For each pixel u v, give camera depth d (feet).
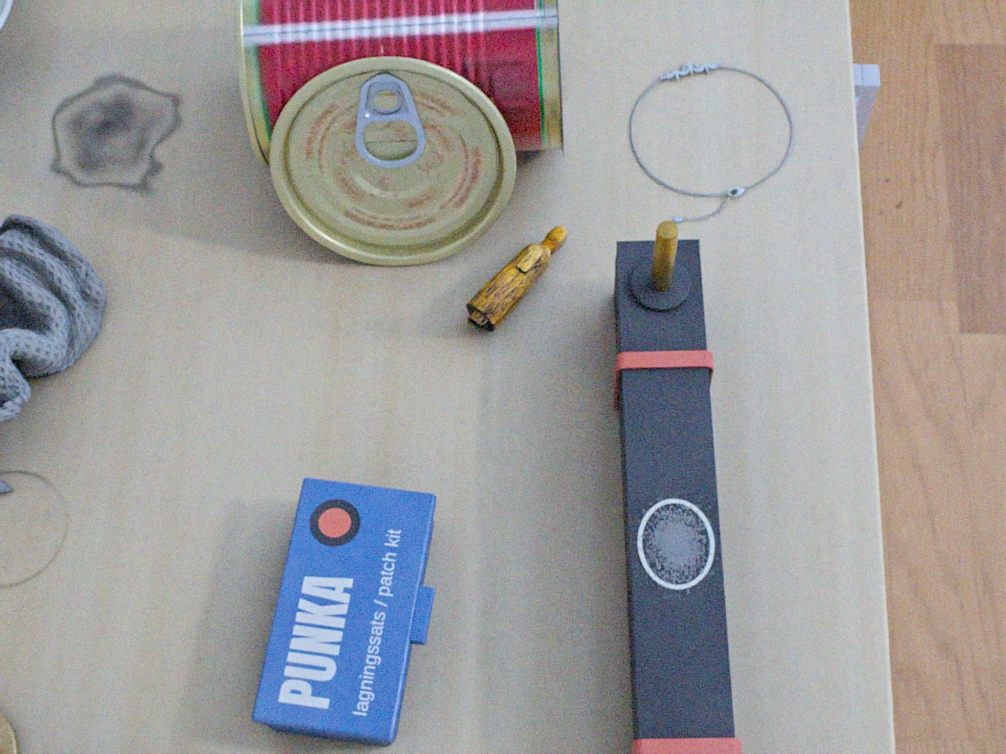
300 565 1.782
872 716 1.747
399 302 1.999
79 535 1.886
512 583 1.833
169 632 1.828
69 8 2.228
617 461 1.892
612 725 1.757
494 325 1.953
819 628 1.792
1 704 1.802
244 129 2.125
